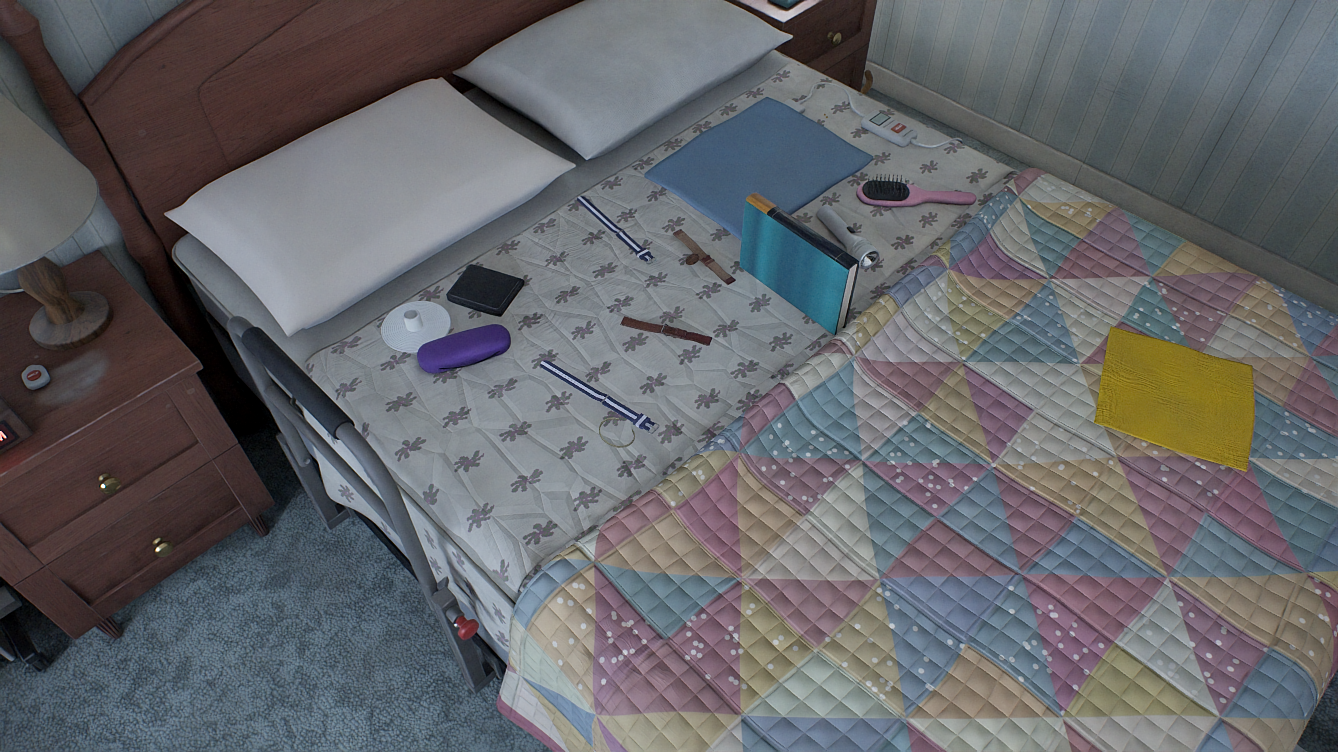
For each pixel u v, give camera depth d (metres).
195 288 1.826
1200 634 1.241
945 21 2.824
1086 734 1.157
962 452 1.432
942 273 1.636
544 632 1.236
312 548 2.027
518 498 1.397
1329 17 2.114
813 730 1.161
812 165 1.902
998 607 1.267
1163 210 2.647
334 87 1.887
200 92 1.693
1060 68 2.644
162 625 1.913
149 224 1.827
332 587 1.967
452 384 1.542
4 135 1.323
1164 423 1.464
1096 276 1.680
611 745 1.194
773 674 1.207
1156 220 2.680
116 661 1.864
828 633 1.243
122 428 1.561
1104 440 1.447
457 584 1.523
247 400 2.171
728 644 1.233
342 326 1.631
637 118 1.912
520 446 1.460
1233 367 1.538
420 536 1.506
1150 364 1.543
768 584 1.289
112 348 1.601
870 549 1.325
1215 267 1.681
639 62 1.942
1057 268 1.693
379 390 1.530
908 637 1.240
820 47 2.512
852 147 1.937
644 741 1.160
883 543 1.331
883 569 1.304
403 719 1.788
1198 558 1.314
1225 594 1.279
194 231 1.695
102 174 1.640
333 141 1.763
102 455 1.572
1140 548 1.325
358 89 1.930
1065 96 2.681
